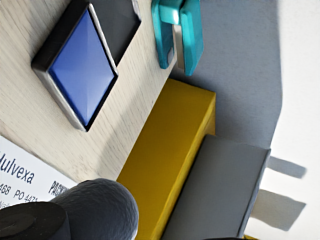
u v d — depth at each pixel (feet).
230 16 1.869
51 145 1.245
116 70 1.371
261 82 2.219
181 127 2.298
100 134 1.549
